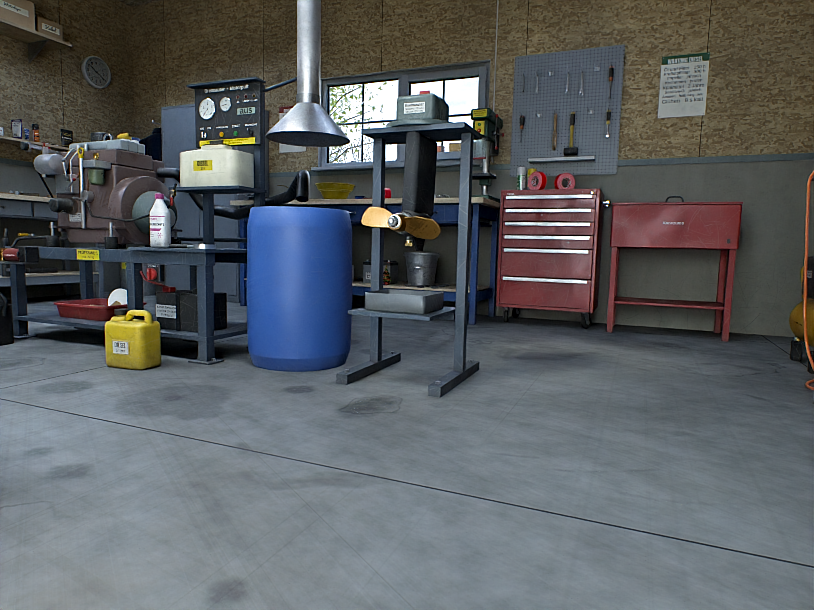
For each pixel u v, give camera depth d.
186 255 2.452
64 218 2.892
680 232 3.484
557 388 2.171
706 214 3.418
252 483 1.246
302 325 2.311
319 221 2.299
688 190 3.879
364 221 2.129
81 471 1.288
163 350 2.735
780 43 3.595
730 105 3.735
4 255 2.834
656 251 3.994
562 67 4.115
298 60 2.408
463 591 0.872
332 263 2.349
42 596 0.835
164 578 0.887
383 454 1.438
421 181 2.191
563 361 2.704
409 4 4.565
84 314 2.893
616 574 0.928
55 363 2.393
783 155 3.636
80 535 1.010
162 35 5.630
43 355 2.550
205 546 0.983
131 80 5.817
